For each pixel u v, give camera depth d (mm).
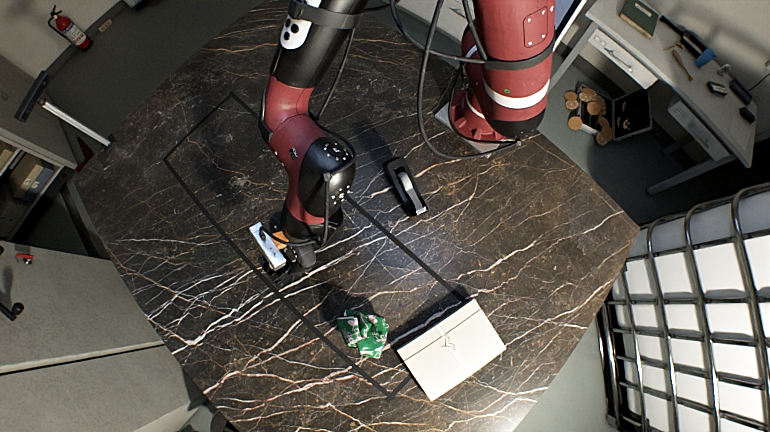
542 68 331
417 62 948
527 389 698
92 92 1893
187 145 872
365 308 756
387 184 837
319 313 752
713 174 1731
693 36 1091
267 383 702
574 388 1381
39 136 1402
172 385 1109
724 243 689
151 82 1886
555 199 831
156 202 823
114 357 936
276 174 844
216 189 833
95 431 623
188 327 732
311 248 565
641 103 1546
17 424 433
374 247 795
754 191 632
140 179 843
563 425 1328
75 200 1643
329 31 340
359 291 767
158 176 845
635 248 1165
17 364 530
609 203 830
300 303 757
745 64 975
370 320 699
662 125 1687
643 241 1120
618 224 813
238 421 671
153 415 879
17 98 1367
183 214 814
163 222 807
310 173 409
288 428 672
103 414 696
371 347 714
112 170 853
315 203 436
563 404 1360
